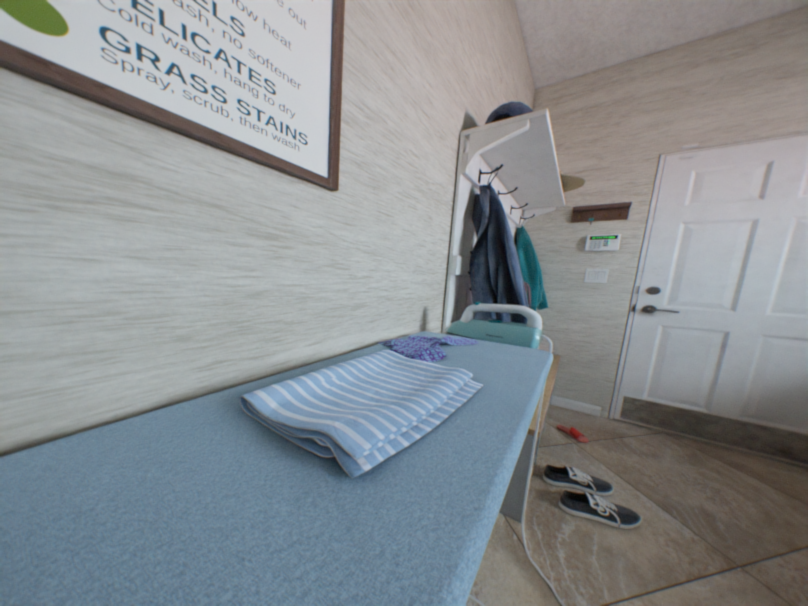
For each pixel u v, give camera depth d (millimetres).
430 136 771
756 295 1305
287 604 130
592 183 1611
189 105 315
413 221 759
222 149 352
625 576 763
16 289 239
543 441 1397
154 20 282
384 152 617
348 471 211
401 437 259
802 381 1255
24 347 246
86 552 149
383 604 131
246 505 183
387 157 628
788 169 1223
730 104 1298
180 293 337
